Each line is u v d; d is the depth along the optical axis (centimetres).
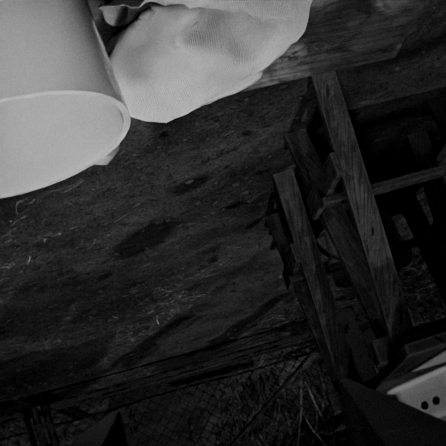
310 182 337.7
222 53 71.6
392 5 86.7
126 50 71.1
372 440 20.0
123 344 531.0
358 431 21.3
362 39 90.9
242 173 367.7
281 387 587.2
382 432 19.4
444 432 19.0
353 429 21.8
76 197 341.6
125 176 338.5
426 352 286.4
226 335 581.4
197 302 501.4
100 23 75.5
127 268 423.3
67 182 328.5
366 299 316.9
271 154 360.0
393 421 19.8
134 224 380.5
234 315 546.1
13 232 351.8
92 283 427.0
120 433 22.3
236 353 590.1
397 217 475.7
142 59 72.4
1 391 544.4
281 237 412.4
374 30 90.0
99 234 378.7
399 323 302.4
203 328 551.1
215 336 575.6
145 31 69.4
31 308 430.6
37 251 374.9
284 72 92.2
